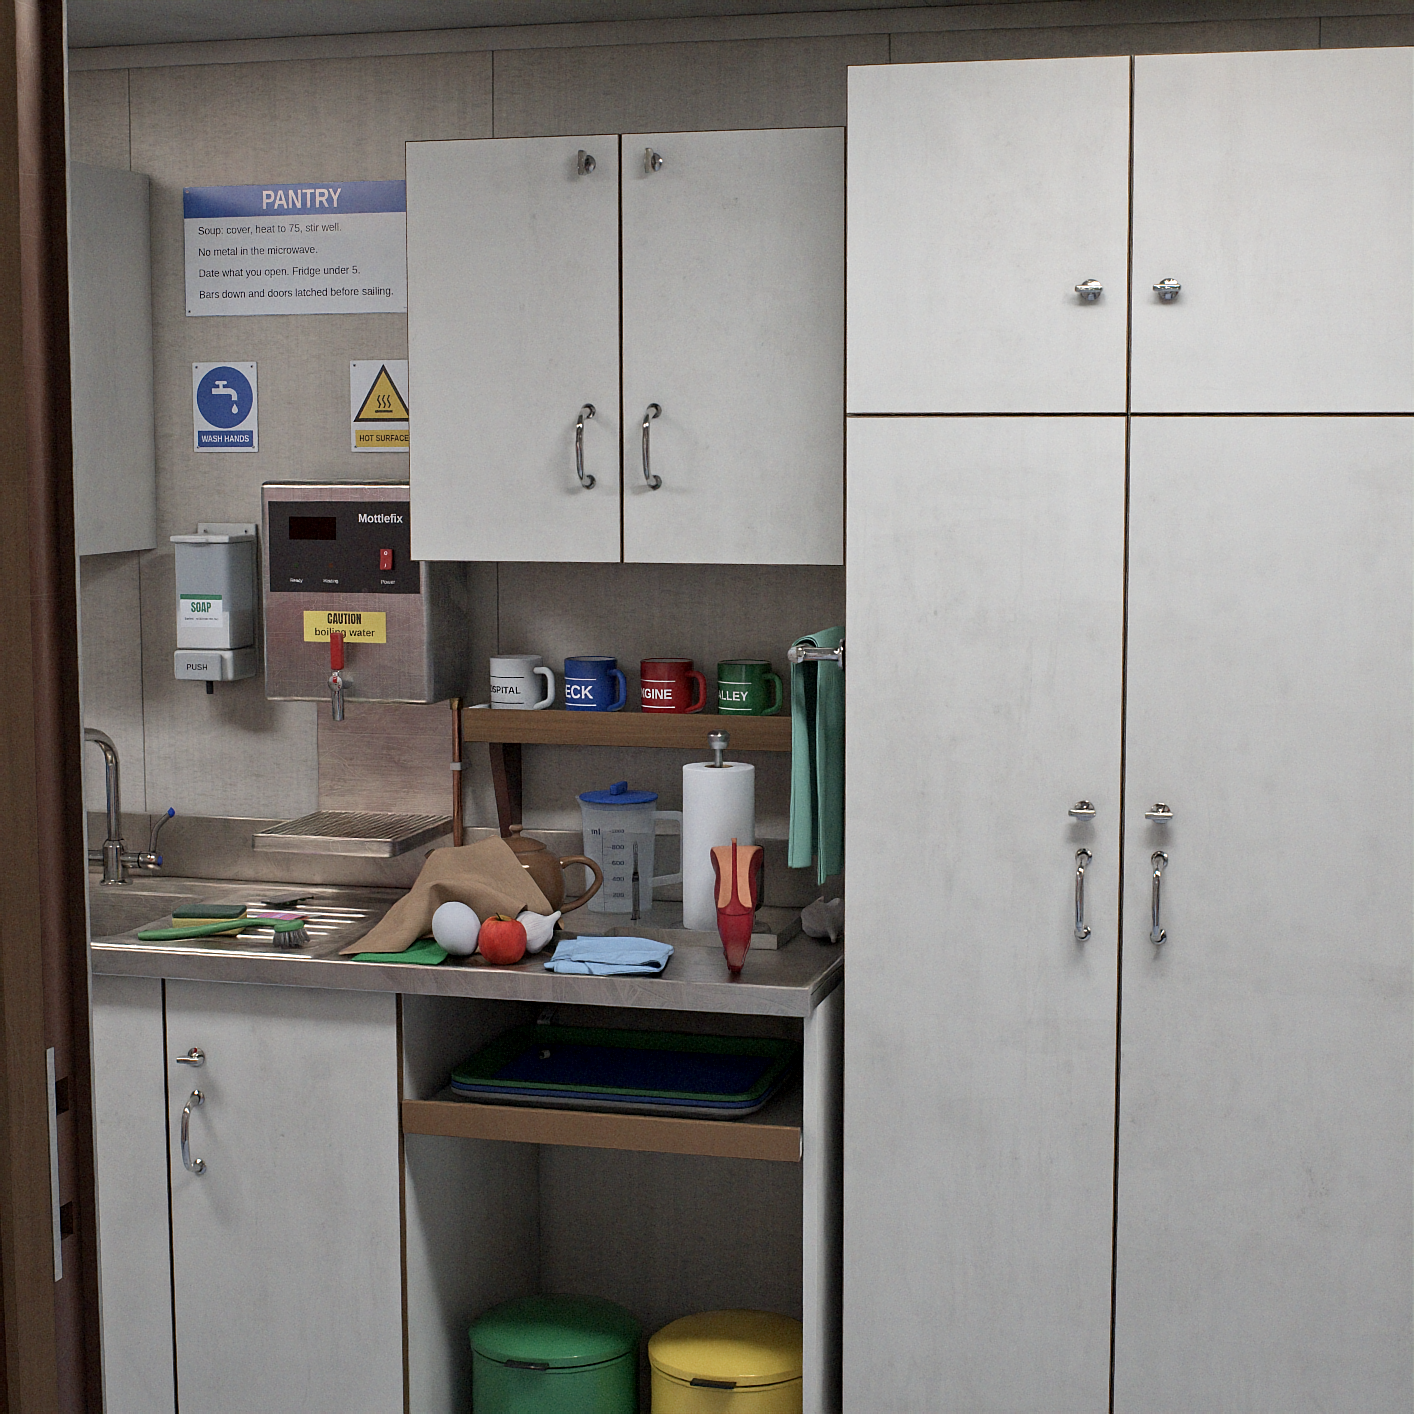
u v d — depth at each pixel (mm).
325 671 3729
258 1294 3409
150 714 3994
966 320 3080
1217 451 3018
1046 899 3128
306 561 3717
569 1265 3906
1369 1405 3088
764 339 3349
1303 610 3011
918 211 3081
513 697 3728
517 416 3449
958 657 3125
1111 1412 3194
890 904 3180
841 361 3325
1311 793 3031
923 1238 3214
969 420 3091
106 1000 3422
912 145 3075
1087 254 3034
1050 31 3524
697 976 3258
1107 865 3104
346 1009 3331
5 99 1749
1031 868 3129
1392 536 2975
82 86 3914
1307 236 2965
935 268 3083
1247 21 3454
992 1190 3184
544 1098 3340
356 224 3817
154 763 4001
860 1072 3213
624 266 3388
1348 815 3022
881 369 3113
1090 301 3039
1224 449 3016
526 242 3420
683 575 3744
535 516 3457
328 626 3720
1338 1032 3052
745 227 3340
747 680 3634
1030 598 3095
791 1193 3800
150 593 3973
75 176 3680
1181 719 3062
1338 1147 3066
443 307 3460
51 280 1808
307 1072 3355
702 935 3443
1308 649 3014
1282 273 2977
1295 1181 3084
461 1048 3547
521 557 3468
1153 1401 3158
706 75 3657
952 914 3161
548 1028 3657
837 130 3295
